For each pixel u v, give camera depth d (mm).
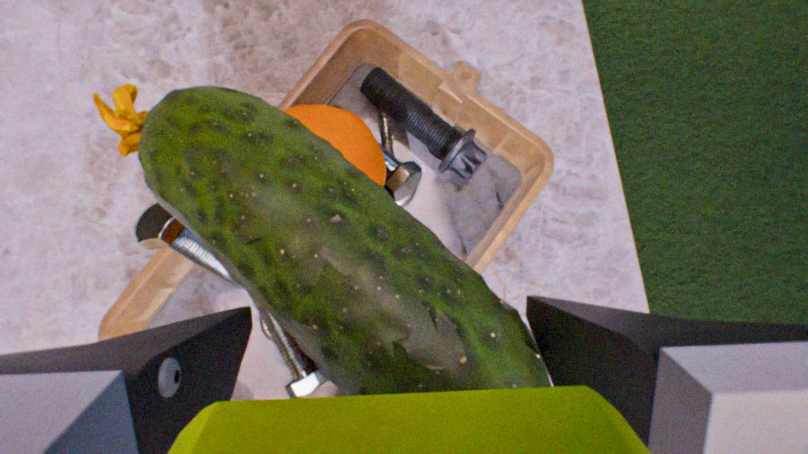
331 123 199
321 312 112
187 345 86
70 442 54
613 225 257
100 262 245
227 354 107
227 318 108
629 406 76
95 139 254
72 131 254
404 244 118
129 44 262
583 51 270
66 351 79
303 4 269
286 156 123
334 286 111
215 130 123
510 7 272
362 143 201
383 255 114
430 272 116
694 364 63
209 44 263
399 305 109
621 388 78
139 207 250
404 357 106
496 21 271
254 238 116
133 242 247
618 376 79
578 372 96
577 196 258
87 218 248
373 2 270
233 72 262
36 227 246
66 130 254
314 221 114
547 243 254
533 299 123
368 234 116
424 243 121
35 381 63
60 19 263
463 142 230
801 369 61
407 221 125
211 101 131
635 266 254
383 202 127
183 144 124
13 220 246
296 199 117
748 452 59
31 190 249
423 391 105
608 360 82
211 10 266
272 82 261
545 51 269
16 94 256
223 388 104
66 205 248
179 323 103
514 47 269
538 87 266
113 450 62
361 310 109
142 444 69
